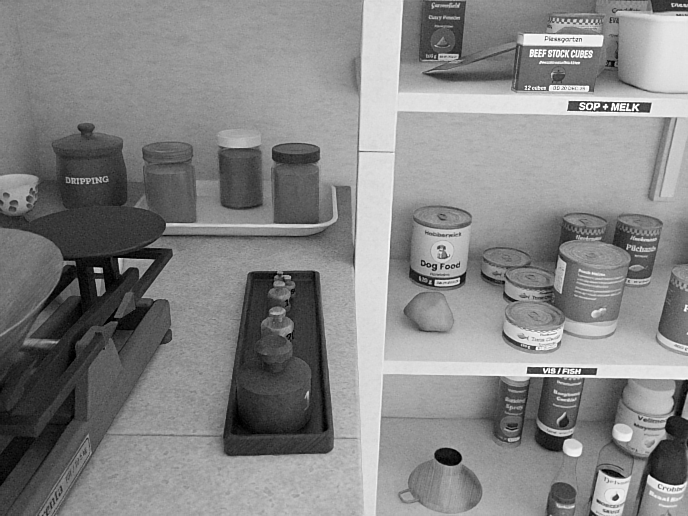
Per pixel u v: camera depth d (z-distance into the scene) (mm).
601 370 901
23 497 404
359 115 763
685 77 775
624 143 1141
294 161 899
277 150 914
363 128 767
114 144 992
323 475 485
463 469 1165
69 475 445
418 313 950
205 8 1055
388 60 737
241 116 1123
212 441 518
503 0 1050
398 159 1152
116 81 1100
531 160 1153
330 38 1072
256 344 513
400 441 1295
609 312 947
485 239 1211
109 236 571
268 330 620
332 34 1070
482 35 1071
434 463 1155
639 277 1122
